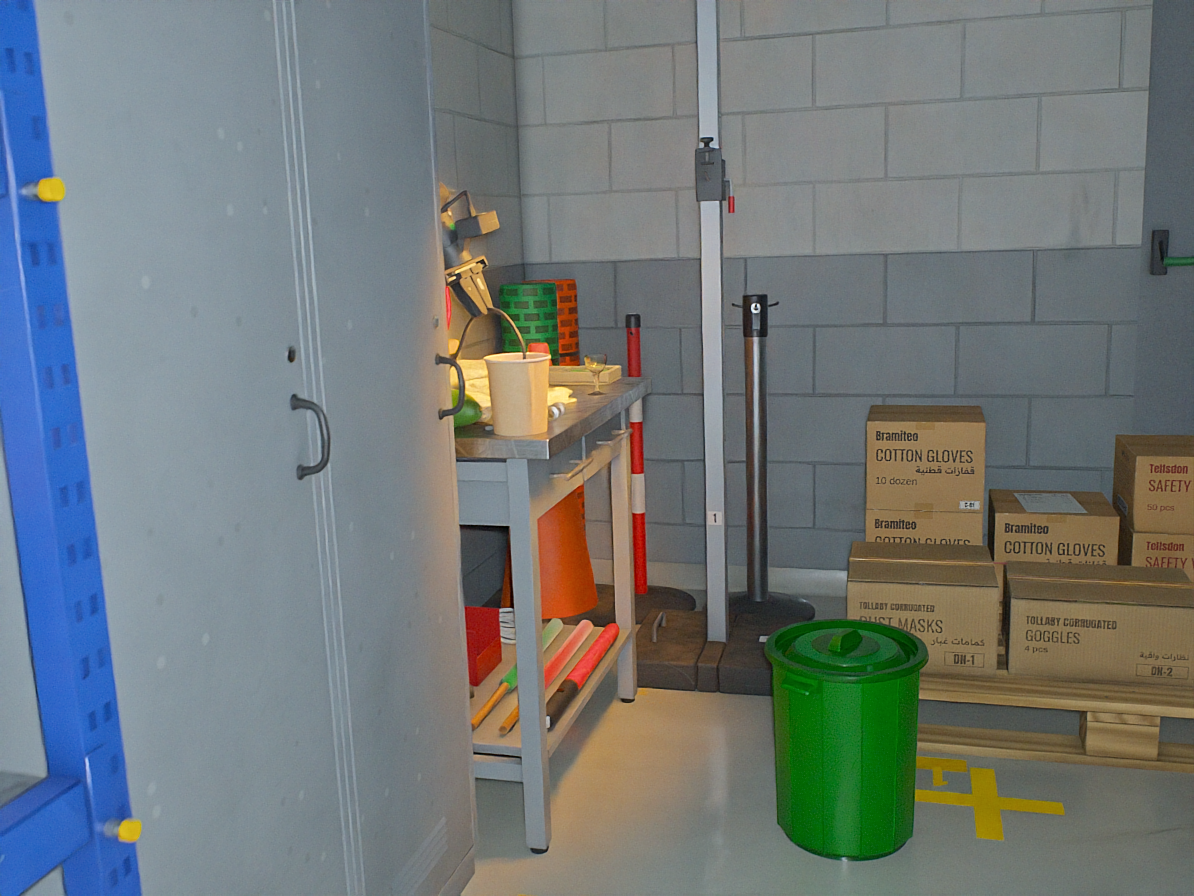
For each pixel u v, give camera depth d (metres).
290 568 1.407
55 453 0.928
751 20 3.265
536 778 2.081
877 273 3.302
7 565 1.077
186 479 1.201
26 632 1.086
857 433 3.405
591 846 2.134
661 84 3.370
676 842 2.137
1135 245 3.100
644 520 3.426
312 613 1.461
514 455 1.940
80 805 0.964
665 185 3.423
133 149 1.110
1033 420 3.260
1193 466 2.779
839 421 3.413
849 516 3.459
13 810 0.915
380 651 1.652
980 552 2.685
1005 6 3.077
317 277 1.460
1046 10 3.051
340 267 1.518
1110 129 3.063
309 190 1.437
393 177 1.669
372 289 1.610
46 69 0.996
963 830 2.138
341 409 1.528
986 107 3.138
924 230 3.244
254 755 1.335
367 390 1.600
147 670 1.144
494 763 2.109
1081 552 2.897
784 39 3.250
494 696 2.299
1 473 1.058
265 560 1.352
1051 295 3.184
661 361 3.529
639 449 3.379
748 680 2.782
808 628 2.217
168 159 1.163
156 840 1.161
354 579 1.571
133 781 1.125
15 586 1.079
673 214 3.433
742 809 2.249
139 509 1.128
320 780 1.487
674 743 2.549
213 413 1.246
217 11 1.240
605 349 3.572
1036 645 2.466
